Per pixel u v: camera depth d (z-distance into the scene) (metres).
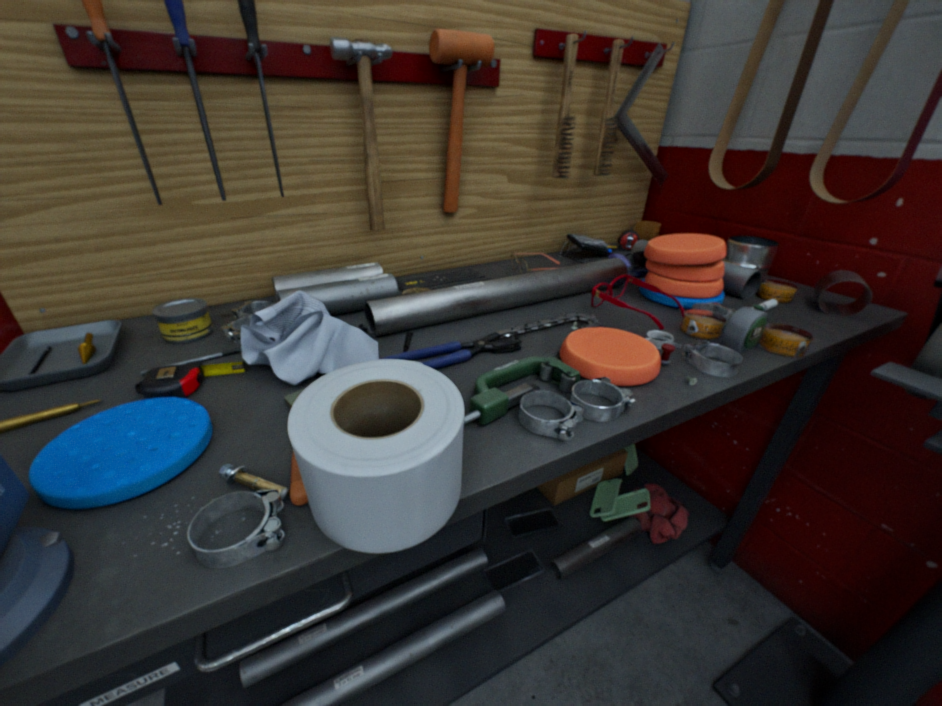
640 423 0.522
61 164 0.656
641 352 0.622
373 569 0.482
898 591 0.967
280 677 0.892
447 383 0.396
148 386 0.542
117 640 0.301
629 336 0.668
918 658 0.758
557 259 1.151
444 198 0.963
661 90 1.130
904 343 0.862
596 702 1.008
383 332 0.716
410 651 0.897
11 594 0.303
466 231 1.047
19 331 0.742
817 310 0.842
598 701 1.009
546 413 0.539
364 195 0.892
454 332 0.747
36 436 0.496
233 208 0.791
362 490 0.314
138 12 0.622
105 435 0.462
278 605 0.435
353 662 0.918
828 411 1.008
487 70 0.883
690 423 1.355
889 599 0.985
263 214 0.819
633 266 1.011
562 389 0.578
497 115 0.949
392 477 0.310
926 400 0.852
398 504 0.330
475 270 1.049
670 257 0.814
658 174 1.199
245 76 0.712
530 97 0.966
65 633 0.305
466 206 1.016
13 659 0.290
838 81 0.860
